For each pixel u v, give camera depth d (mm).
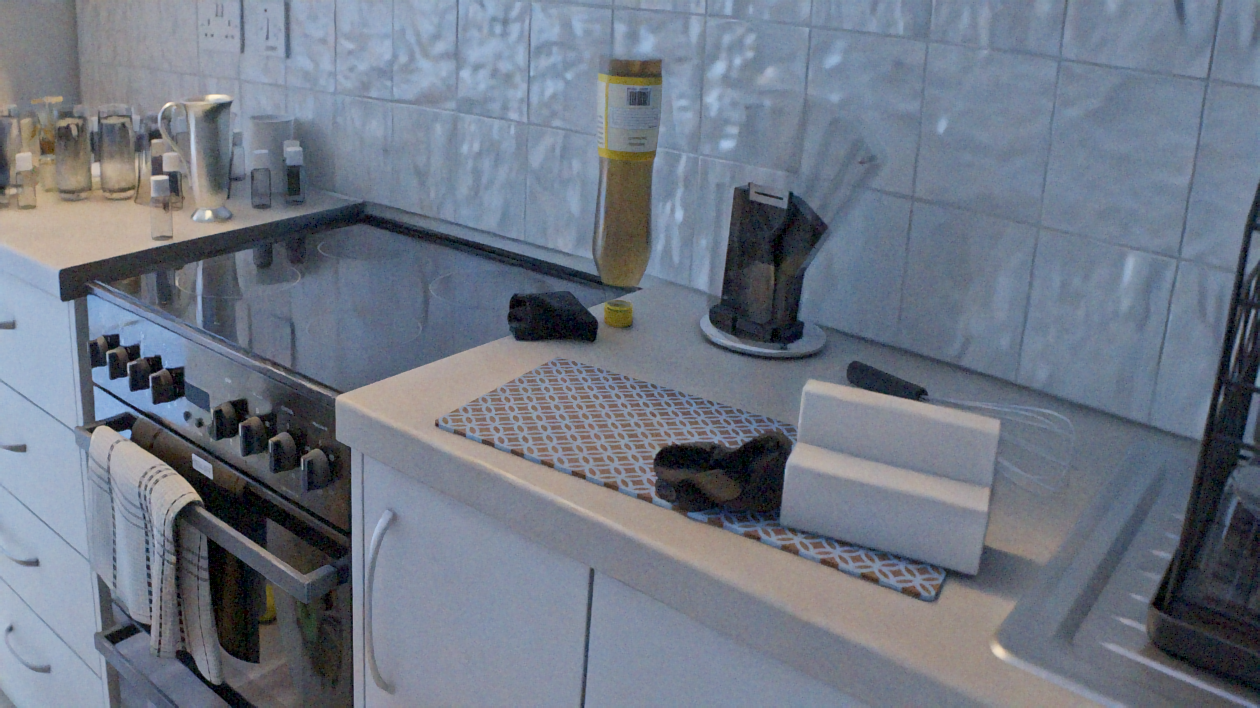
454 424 1044
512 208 1676
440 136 1759
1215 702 650
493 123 1669
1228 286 966
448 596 1079
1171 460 972
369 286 1527
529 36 1582
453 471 1008
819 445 868
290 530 1288
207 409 1374
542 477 953
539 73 1582
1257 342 832
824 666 752
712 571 814
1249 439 975
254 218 1825
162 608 1397
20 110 2551
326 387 1197
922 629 733
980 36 1105
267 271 1598
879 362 1217
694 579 826
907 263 1226
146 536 1434
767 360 1219
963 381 1166
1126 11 987
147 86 2400
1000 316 1152
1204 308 987
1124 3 987
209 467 1399
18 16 2492
